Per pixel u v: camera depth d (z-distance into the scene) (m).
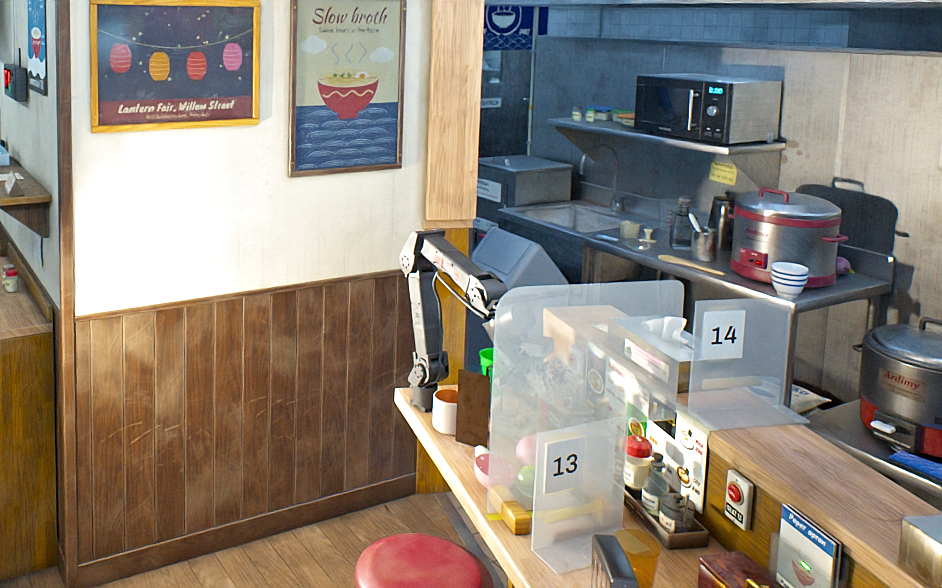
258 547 2.944
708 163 3.966
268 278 2.899
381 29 2.983
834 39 5.590
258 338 2.906
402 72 3.030
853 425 3.005
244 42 2.758
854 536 1.253
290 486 3.029
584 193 4.632
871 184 3.328
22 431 2.733
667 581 1.446
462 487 1.728
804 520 1.325
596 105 4.558
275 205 2.881
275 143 2.855
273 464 2.988
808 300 3.045
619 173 4.436
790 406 3.095
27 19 2.976
